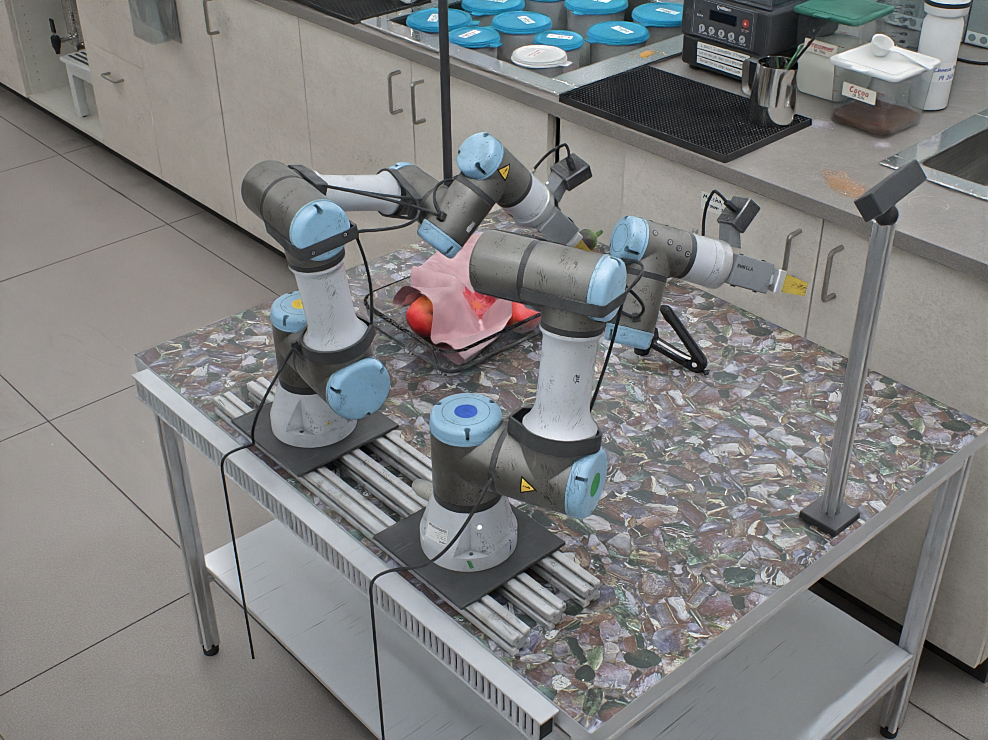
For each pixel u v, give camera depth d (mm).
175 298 3622
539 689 1423
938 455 1797
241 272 3756
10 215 4103
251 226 3737
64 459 2961
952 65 2372
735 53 2517
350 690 2045
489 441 1454
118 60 3997
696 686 2048
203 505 2811
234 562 2313
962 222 2001
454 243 1595
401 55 2796
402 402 1920
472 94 2697
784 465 1779
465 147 1591
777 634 2148
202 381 1974
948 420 1871
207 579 2319
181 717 2287
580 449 1407
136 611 2523
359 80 3004
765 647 2122
